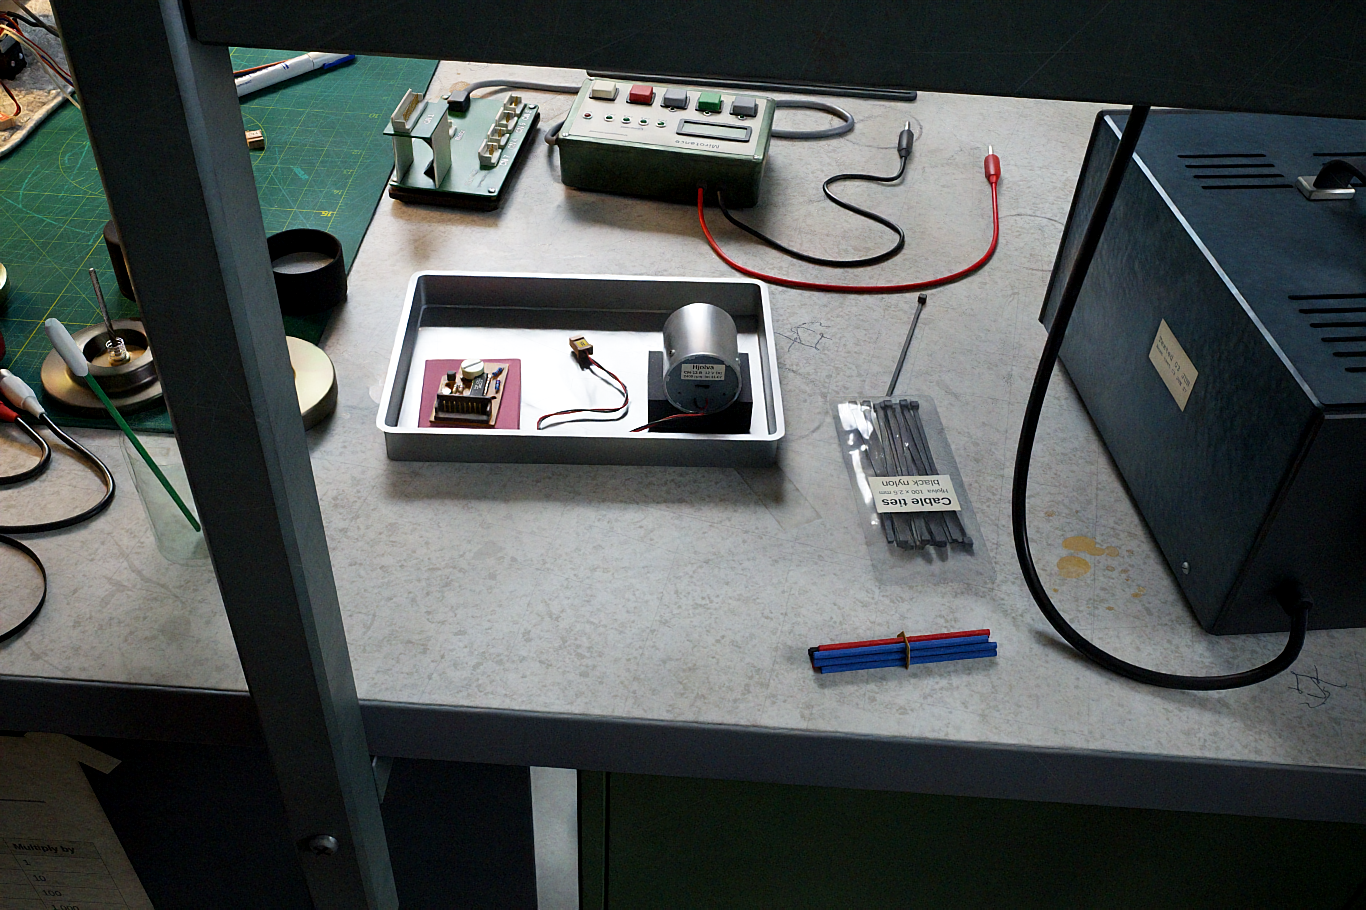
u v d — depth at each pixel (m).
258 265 0.359
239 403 0.370
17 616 0.544
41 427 0.632
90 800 0.675
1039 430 0.665
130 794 0.670
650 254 0.770
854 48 0.295
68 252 0.740
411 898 0.727
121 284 0.704
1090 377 0.660
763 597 0.571
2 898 0.750
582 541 0.591
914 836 0.733
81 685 0.520
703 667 0.540
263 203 0.788
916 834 0.731
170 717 0.531
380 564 0.575
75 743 0.640
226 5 0.296
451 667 0.534
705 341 0.625
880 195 0.833
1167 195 0.579
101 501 0.591
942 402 0.678
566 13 0.293
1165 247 0.577
